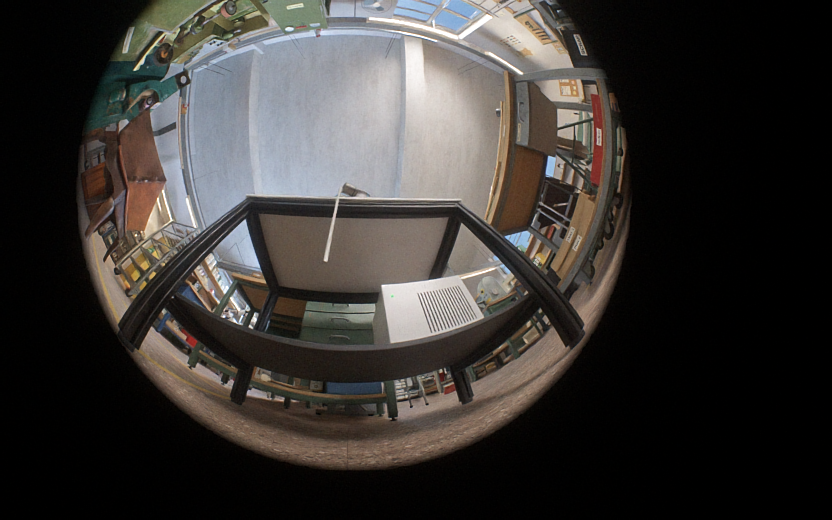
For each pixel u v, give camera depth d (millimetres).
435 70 2943
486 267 3219
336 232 668
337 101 3226
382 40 2733
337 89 3139
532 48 1015
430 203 620
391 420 201
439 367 312
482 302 1346
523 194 737
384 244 691
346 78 3059
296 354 191
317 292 781
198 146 3371
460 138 3465
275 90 3081
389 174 3753
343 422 221
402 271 750
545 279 166
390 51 2830
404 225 663
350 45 2785
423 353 202
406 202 627
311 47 2772
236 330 174
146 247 1597
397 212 602
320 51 2819
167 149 2303
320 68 2964
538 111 444
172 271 183
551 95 1411
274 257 717
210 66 2622
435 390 1818
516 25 785
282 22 852
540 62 1193
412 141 3148
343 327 767
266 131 3381
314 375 274
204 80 2745
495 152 3549
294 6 672
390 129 3430
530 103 447
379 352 180
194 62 1541
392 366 227
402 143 3269
